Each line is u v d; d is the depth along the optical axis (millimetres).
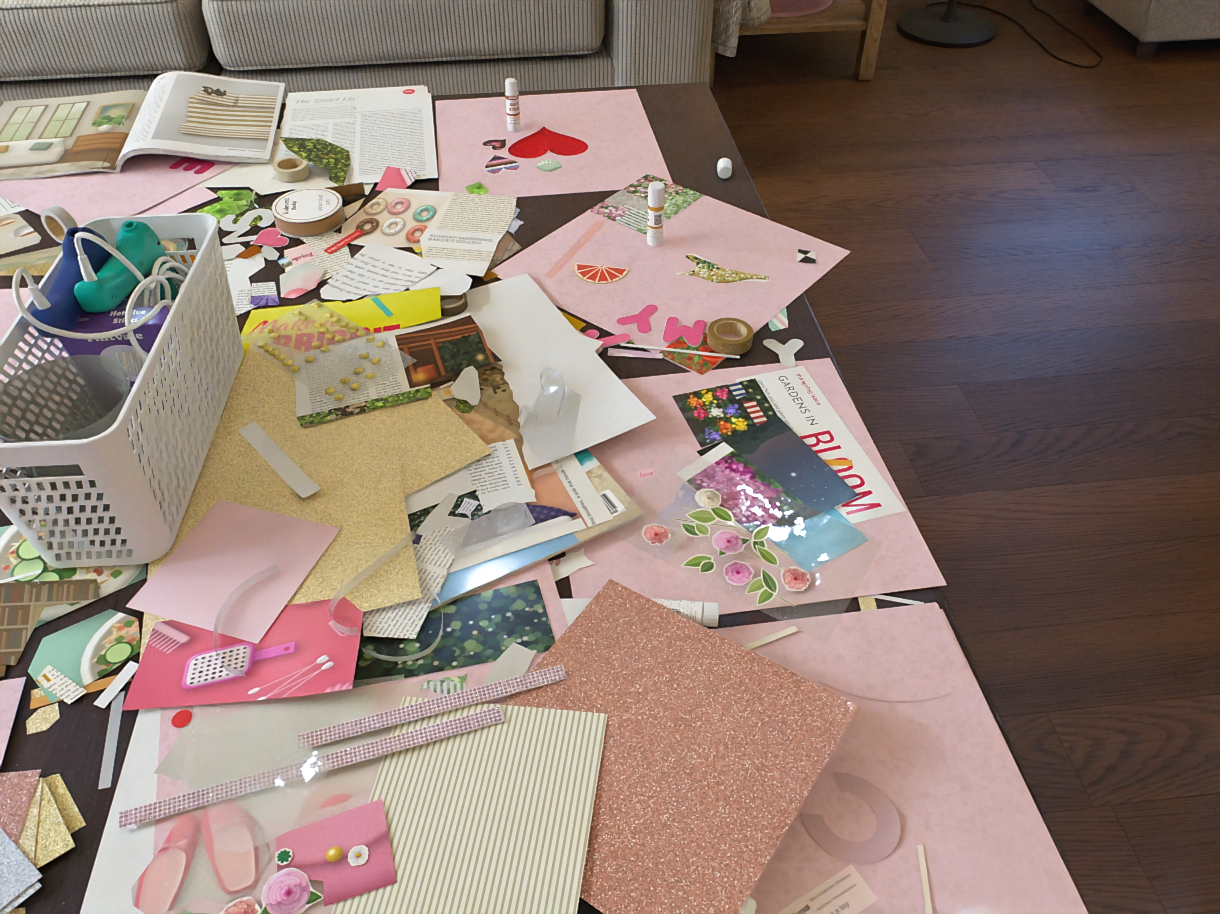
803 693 707
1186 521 1476
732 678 721
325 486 882
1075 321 1842
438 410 954
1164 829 1131
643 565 829
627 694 718
